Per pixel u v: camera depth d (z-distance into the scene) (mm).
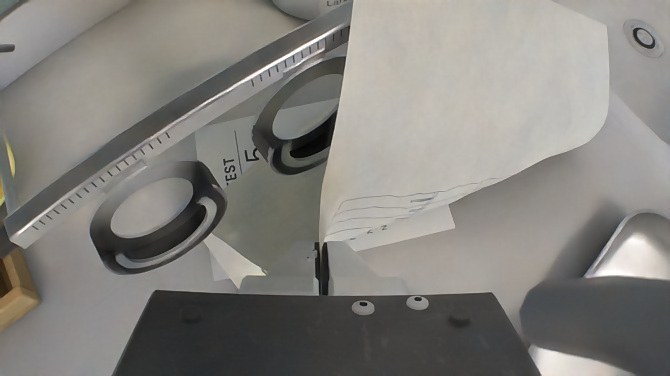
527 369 102
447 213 282
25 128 307
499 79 213
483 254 273
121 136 135
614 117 334
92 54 332
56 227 278
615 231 256
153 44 333
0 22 275
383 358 107
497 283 267
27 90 320
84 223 279
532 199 287
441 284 267
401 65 165
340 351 109
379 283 146
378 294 142
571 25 244
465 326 119
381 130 170
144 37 336
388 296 133
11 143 302
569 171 294
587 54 255
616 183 291
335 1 319
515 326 257
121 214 282
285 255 175
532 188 289
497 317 123
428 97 180
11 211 129
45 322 254
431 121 187
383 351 110
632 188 290
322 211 168
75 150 299
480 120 211
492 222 281
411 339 114
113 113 310
